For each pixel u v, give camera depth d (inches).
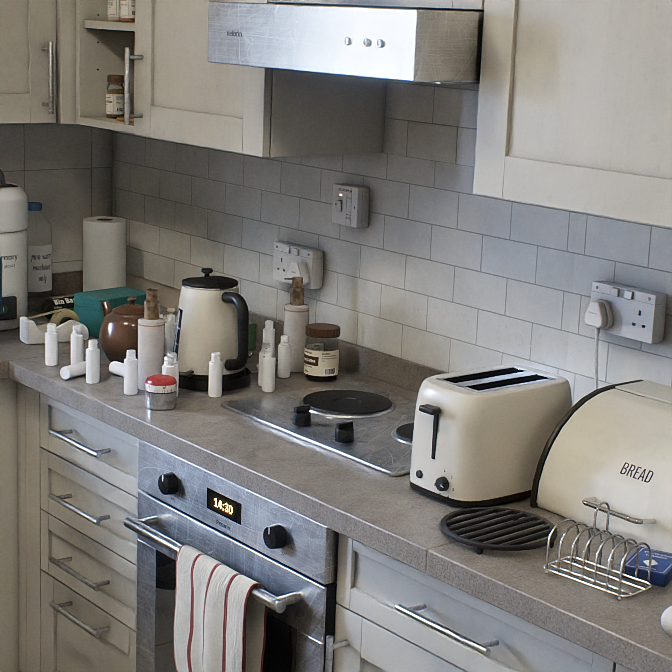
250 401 117.45
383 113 123.23
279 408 115.75
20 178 152.54
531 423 96.11
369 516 92.86
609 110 88.89
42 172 153.97
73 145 155.61
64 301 145.77
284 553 100.31
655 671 74.71
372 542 91.57
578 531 85.83
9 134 150.83
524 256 112.42
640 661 75.43
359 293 128.37
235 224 141.97
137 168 154.91
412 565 88.79
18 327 140.98
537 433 96.63
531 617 81.29
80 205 157.50
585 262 107.68
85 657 127.31
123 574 119.92
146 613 115.85
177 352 122.13
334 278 130.88
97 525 119.26
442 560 86.60
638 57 86.76
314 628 98.50
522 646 84.82
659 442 90.71
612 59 88.30
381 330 126.56
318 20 100.39
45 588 131.24
